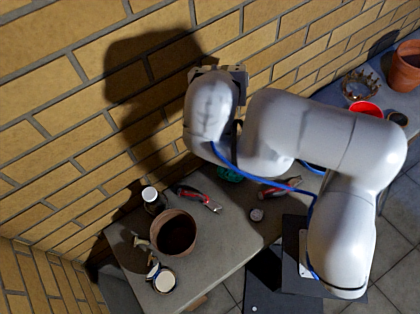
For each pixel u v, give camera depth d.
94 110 0.565
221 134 0.420
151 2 0.471
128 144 0.700
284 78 0.900
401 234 1.493
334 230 0.370
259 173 0.406
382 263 1.431
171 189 0.973
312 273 0.468
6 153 0.519
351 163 0.344
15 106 0.466
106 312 0.987
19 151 0.532
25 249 0.740
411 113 1.039
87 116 0.565
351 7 0.825
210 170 0.995
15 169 0.558
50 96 0.489
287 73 0.894
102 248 1.033
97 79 0.522
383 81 1.120
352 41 0.984
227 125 0.413
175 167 0.912
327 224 0.378
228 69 0.496
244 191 0.948
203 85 0.389
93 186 0.740
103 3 0.429
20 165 0.558
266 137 0.372
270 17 0.661
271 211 0.908
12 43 0.398
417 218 1.522
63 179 0.655
